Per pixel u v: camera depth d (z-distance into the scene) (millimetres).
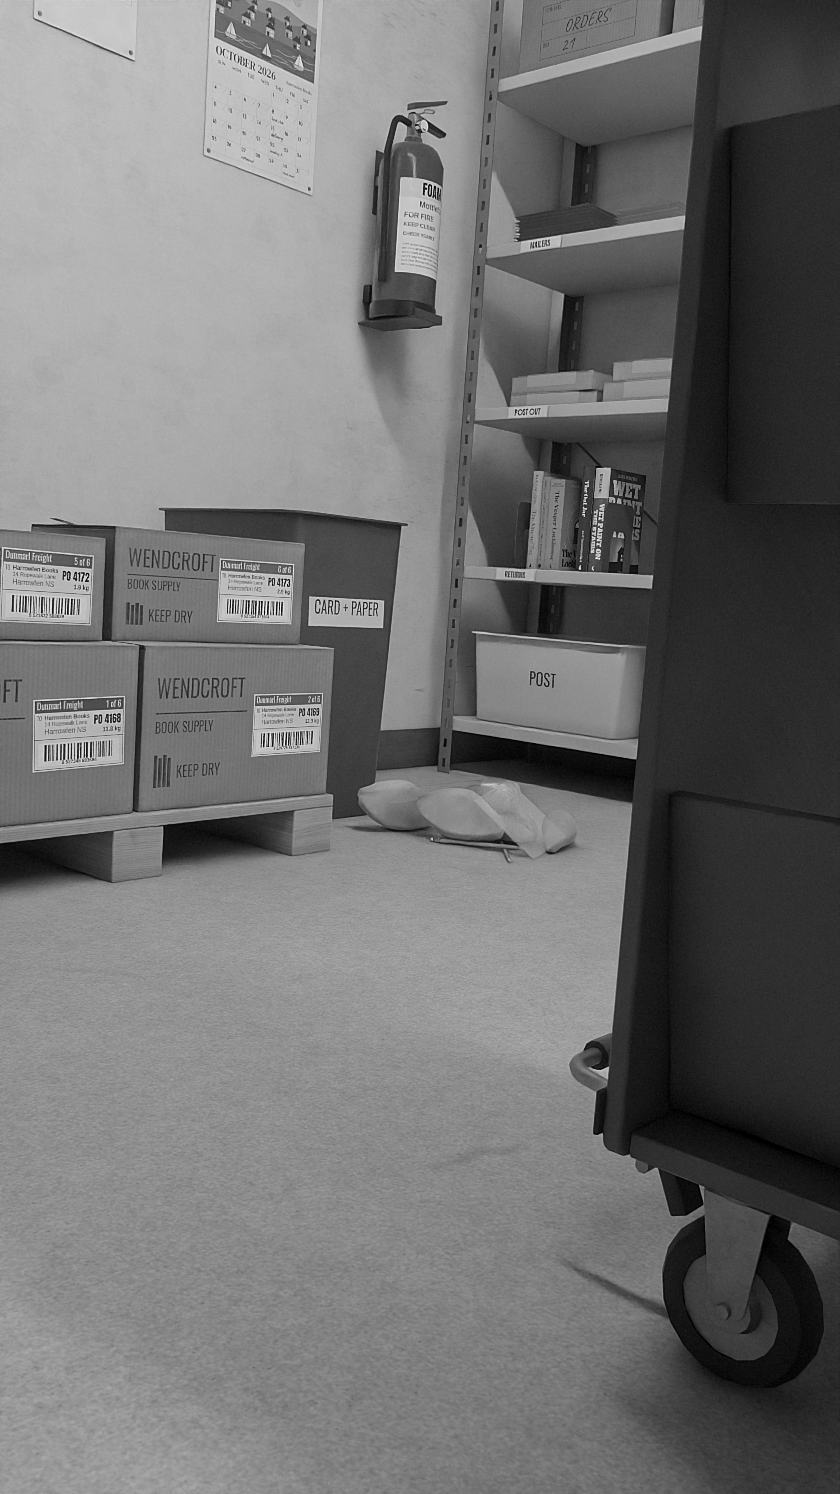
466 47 3096
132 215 2472
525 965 1593
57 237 2361
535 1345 785
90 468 2477
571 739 2979
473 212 3193
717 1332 762
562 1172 1025
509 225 3302
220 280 2647
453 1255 885
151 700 1888
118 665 1836
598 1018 1410
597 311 3379
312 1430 692
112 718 1839
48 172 2330
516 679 3116
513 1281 857
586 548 3011
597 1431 708
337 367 2922
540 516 3091
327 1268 857
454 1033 1330
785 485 718
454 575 3184
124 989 1398
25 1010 1312
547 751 3548
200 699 1956
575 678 3000
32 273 2333
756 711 808
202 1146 1027
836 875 680
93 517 2497
